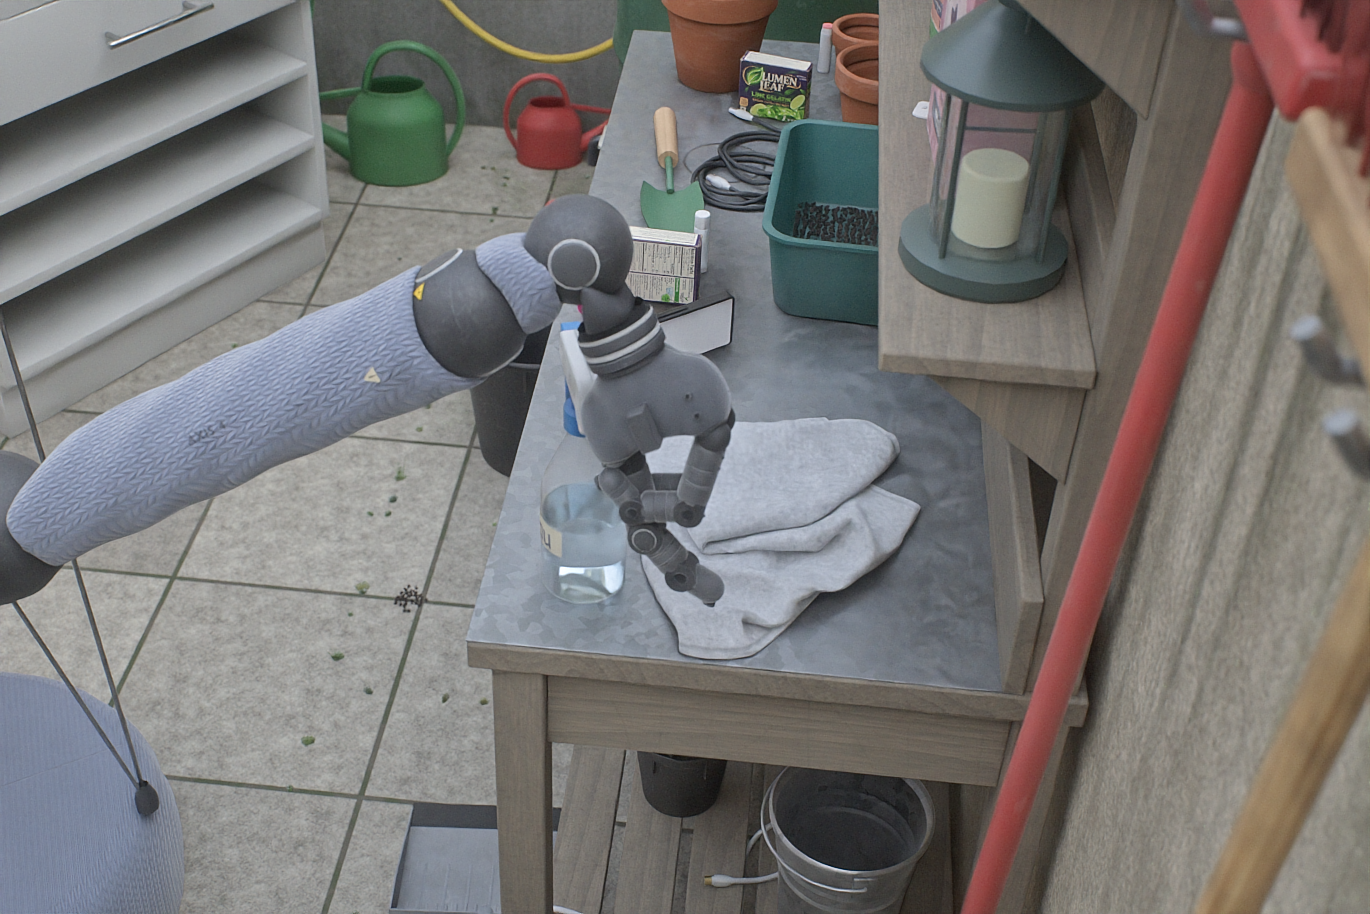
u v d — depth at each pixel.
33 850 2.042
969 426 1.631
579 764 2.132
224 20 2.929
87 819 2.082
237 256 3.211
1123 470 0.963
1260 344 1.005
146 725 2.453
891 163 1.384
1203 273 0.881
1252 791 0.656
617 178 1.993
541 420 1.616
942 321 1.202
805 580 1.405
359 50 3.867
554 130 3.738
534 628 1.392
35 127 2.930
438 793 2.372
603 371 1.208
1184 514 1.149
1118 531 0.987
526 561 1.456
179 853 2.198
